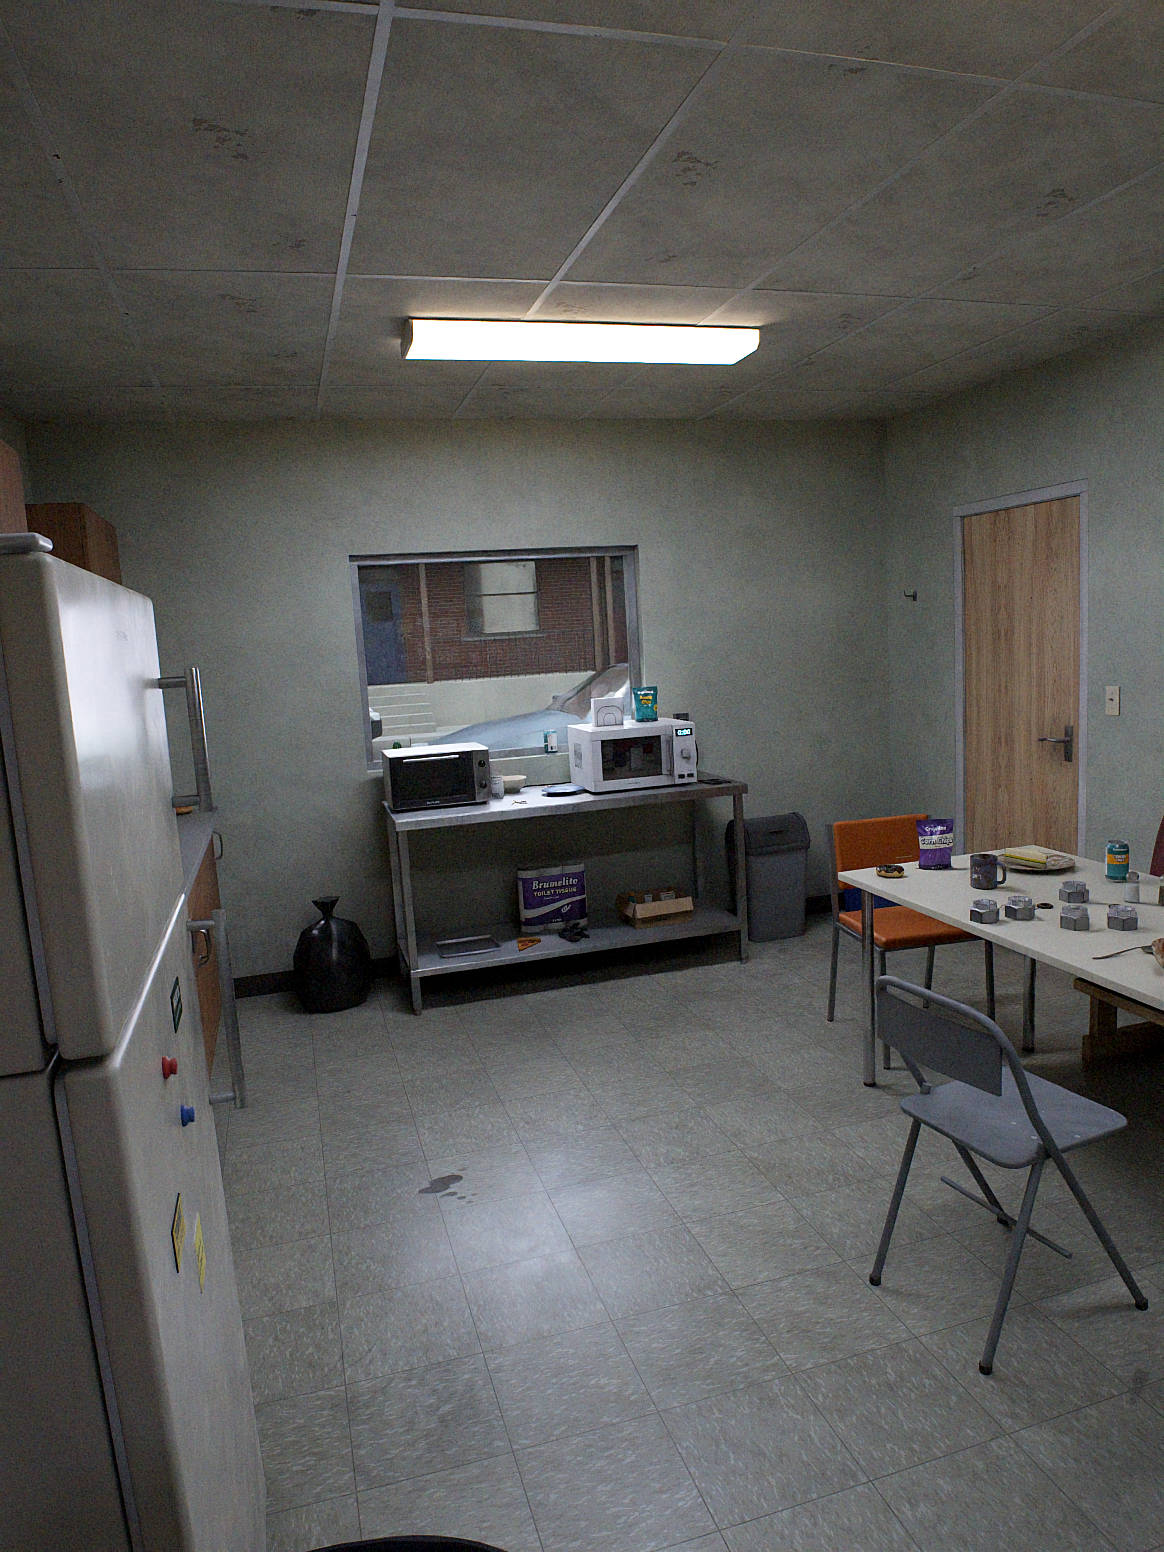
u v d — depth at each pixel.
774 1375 2.107
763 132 2.074
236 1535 1.350
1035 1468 1.814
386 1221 2.781
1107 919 2.617
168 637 4.416
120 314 2.916
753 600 5.173
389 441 4.577
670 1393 2.075
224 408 4.148
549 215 2.441
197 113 1.855
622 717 4.727
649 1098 3.439
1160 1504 1.709
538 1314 2.354
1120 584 3.867
